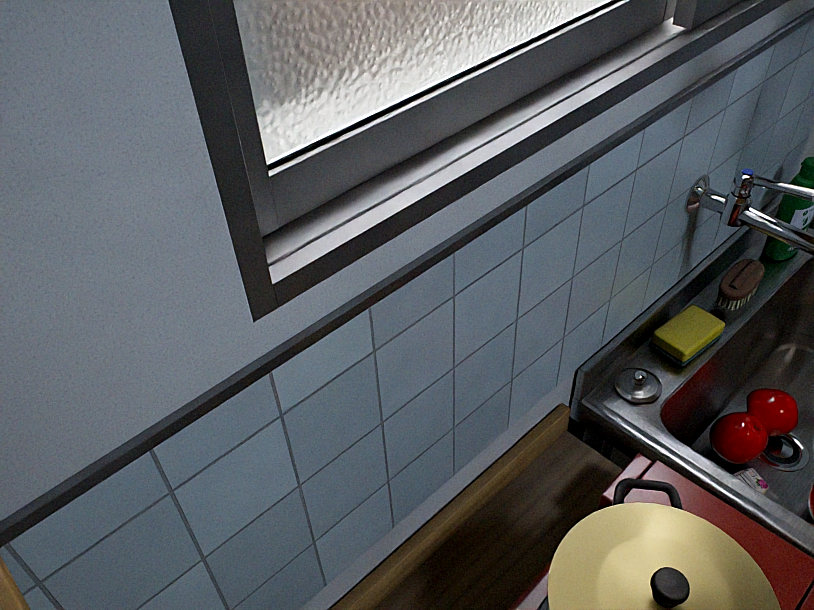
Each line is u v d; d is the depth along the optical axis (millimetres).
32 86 332
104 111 362
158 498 520
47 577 480
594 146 729
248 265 480
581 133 702
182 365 482
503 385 845
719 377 1171
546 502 956
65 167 361
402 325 633
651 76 746
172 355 471
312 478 651
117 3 341
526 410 933
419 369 691
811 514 1083
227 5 426
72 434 445
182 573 583
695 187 958
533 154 660
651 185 865
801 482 1154
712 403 1214
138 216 404
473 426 841
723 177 1030
